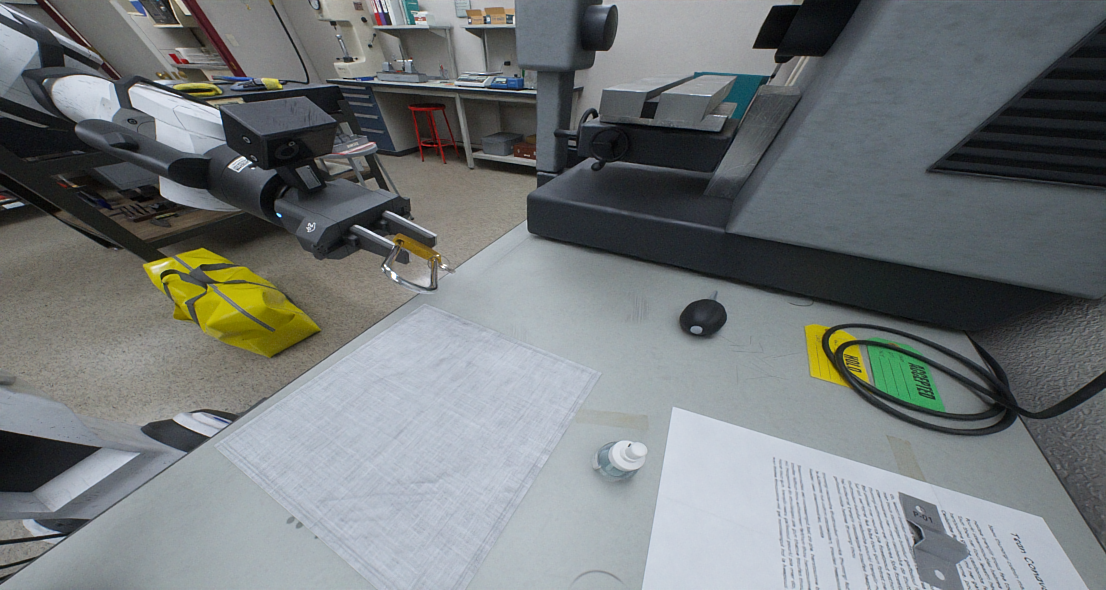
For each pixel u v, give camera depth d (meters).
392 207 0.320
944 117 0.254
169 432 0.457
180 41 4.092
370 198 0.302
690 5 2.102
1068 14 0.199
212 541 0.241
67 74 0.316
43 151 1.160
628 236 0.506
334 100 1.897
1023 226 0.287
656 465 0.287
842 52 0.288
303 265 1.846
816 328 0.425
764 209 0.369
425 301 0.465
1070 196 0.260
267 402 0.334
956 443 0.304
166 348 1.345
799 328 0.426
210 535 0.244
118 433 0.406
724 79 0.497
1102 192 0.251
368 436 0.305
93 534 0.244
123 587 0.221
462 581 0.224
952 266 0.335
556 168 0.648
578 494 0.268
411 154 3.653
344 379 0.356
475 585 0.223
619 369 0.371
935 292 0.380
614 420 0.321
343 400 0.335
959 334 0.419
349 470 0.281
